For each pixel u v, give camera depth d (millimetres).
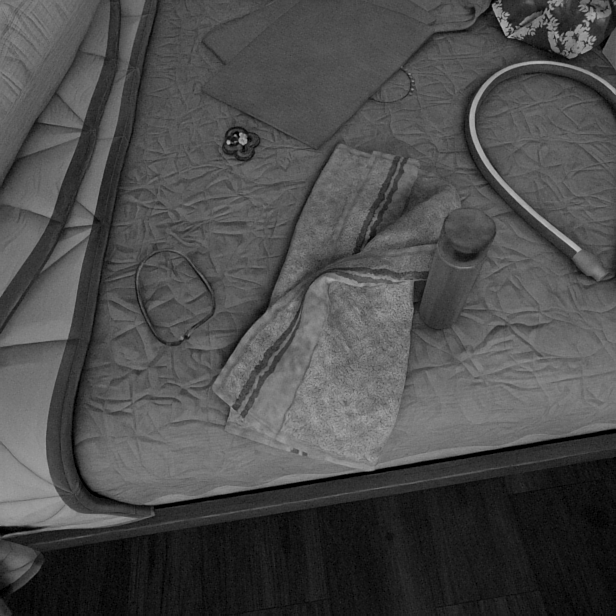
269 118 571
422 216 433
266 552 877
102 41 620
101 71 591
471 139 511
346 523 890
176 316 445
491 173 483
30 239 443
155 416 399
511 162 505
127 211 521
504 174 497
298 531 890
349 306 415
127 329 444
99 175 530
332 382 377
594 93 550
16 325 437
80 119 545
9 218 442
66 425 382
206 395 405
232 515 643
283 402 381
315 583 844
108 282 473
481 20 647
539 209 471
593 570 816
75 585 877
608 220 459
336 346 386
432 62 606
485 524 868
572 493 881
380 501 904
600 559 824
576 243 447
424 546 858
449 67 598
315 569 855
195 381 412
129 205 527
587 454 618
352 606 822
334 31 633
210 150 560
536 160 504
